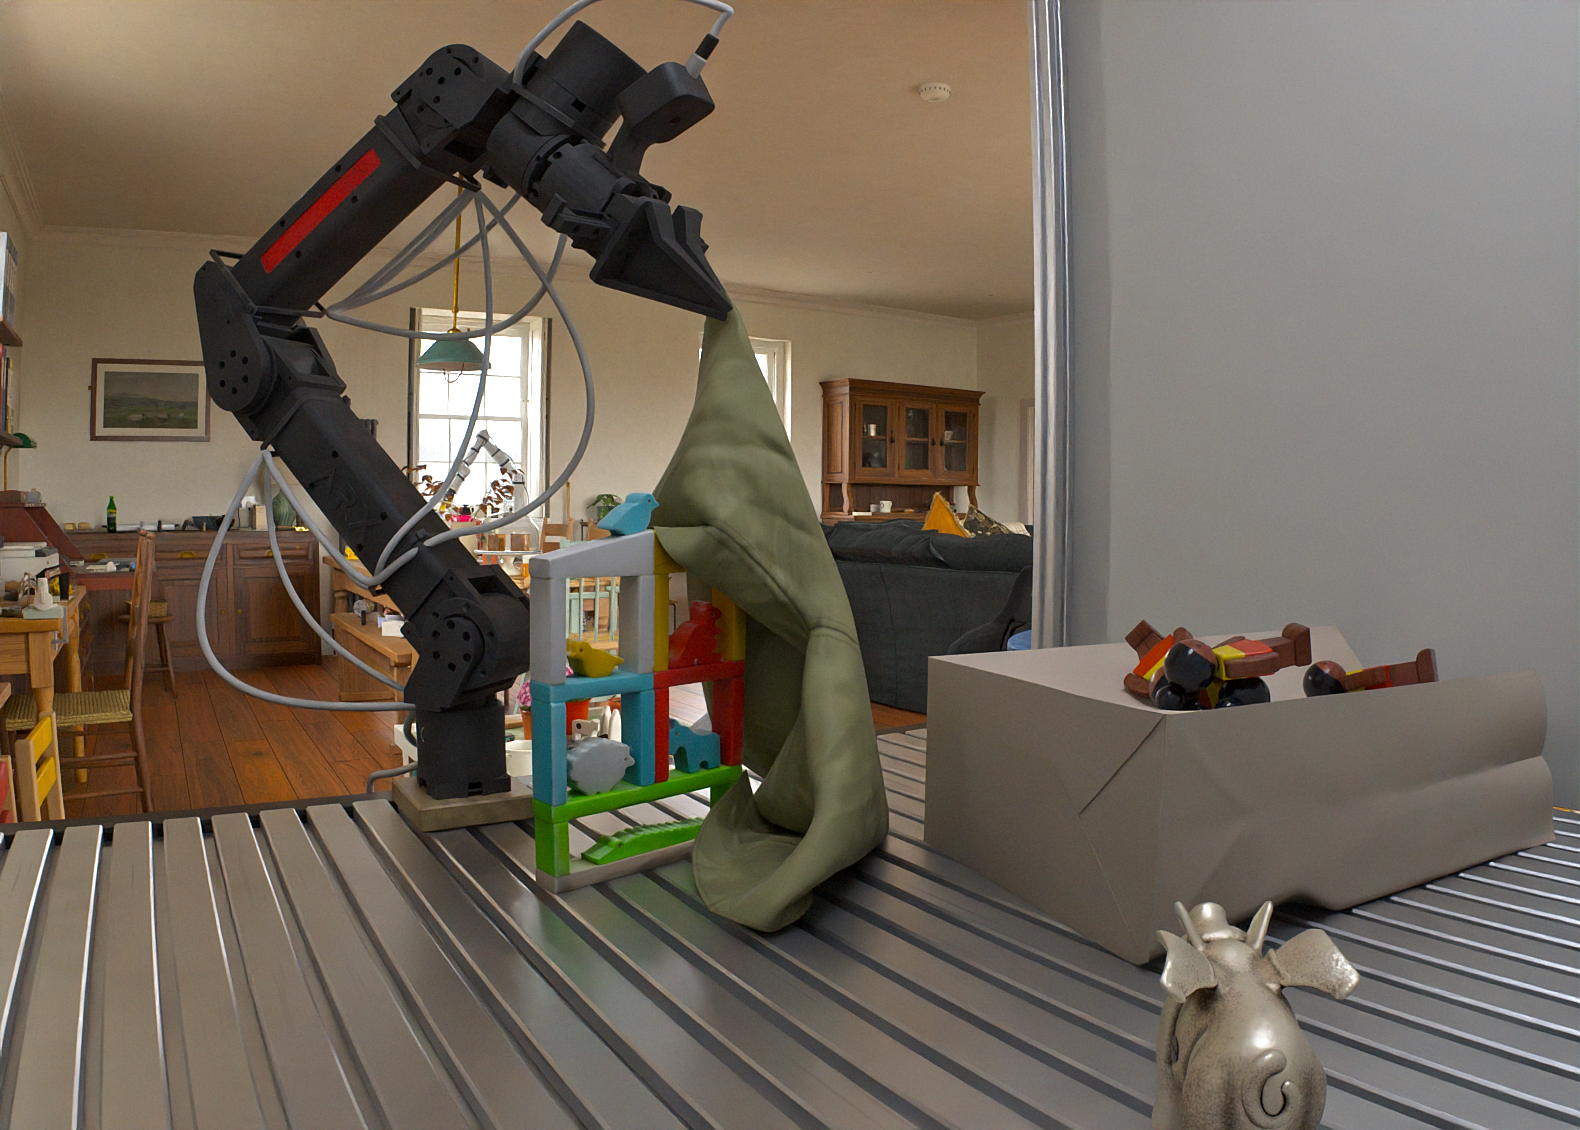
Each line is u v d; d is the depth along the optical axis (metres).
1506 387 0.693
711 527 0.584
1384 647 0.784
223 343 0.692
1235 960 0.307
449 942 0.491
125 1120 0.298
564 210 0.579
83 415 5.975
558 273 7.779
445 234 6.675
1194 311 0.931
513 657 0.676
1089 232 1.032
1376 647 0.790
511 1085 0.355
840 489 9.359
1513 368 0.688
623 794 0.583
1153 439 0.977
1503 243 0.686
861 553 5.485
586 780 0.569
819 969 0.467
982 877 0.589
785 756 0.637
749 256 7.509
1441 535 0.742
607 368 8.095
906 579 5.230
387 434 7.159
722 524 0.583
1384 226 0.768
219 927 0.474
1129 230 0.989
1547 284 0.661
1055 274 1.036
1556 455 0.663
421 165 0.661
